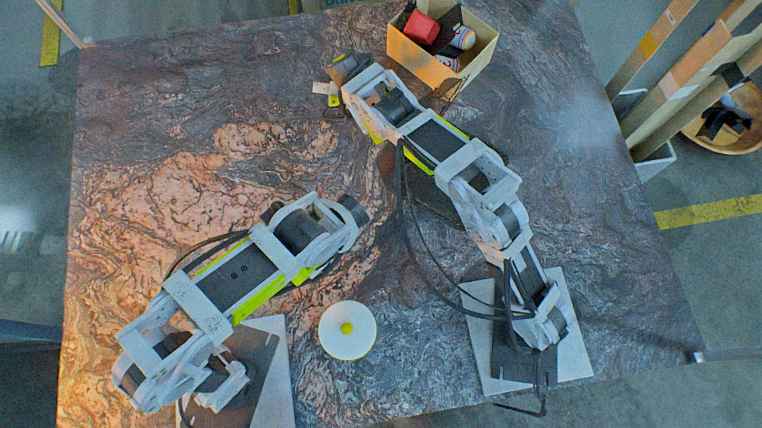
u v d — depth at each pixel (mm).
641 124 1247
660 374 1687
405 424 1630
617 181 1087
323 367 947
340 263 1020
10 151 1989
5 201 1911
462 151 678
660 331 972
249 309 573
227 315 544
